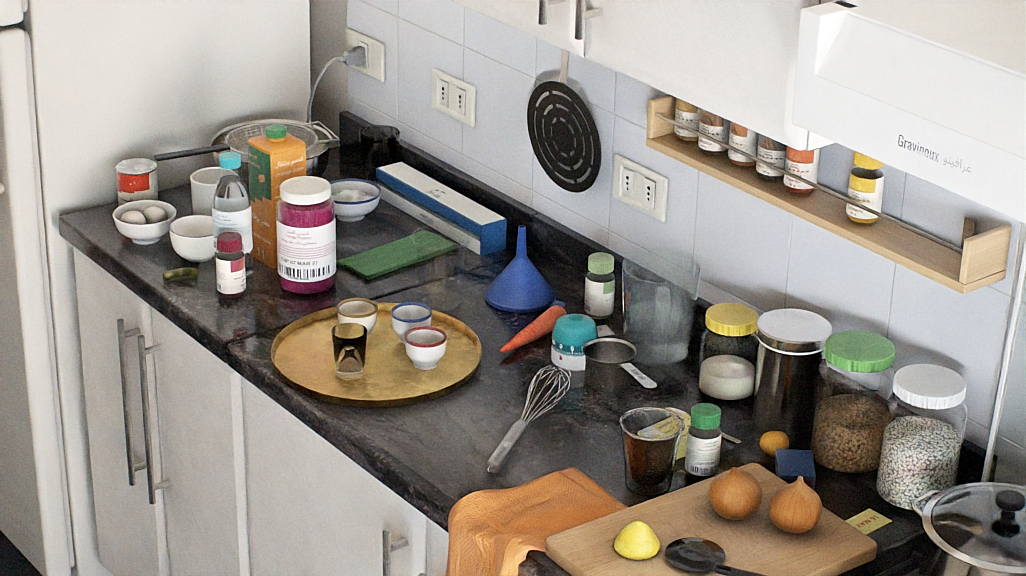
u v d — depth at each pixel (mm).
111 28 3413
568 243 3260
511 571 2495
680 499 2592
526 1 2638
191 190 3371
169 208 3376
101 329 3457
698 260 3033
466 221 3335
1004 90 1889
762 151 2750
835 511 2615
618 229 3175
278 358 2969
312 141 3551
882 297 2729
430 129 3546
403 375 2929
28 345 3542
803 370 2748
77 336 3600
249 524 3167
